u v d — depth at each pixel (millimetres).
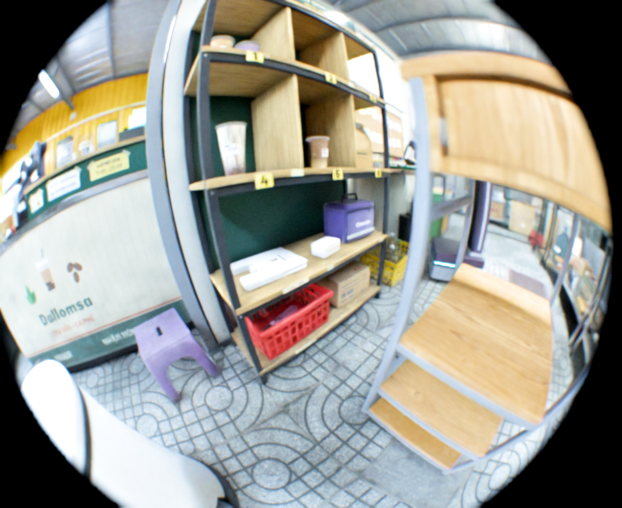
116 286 632
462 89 127
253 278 644
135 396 506
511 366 171
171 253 652
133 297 701
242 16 335
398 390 403
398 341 360
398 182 1702
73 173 364
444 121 174
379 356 782
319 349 873
